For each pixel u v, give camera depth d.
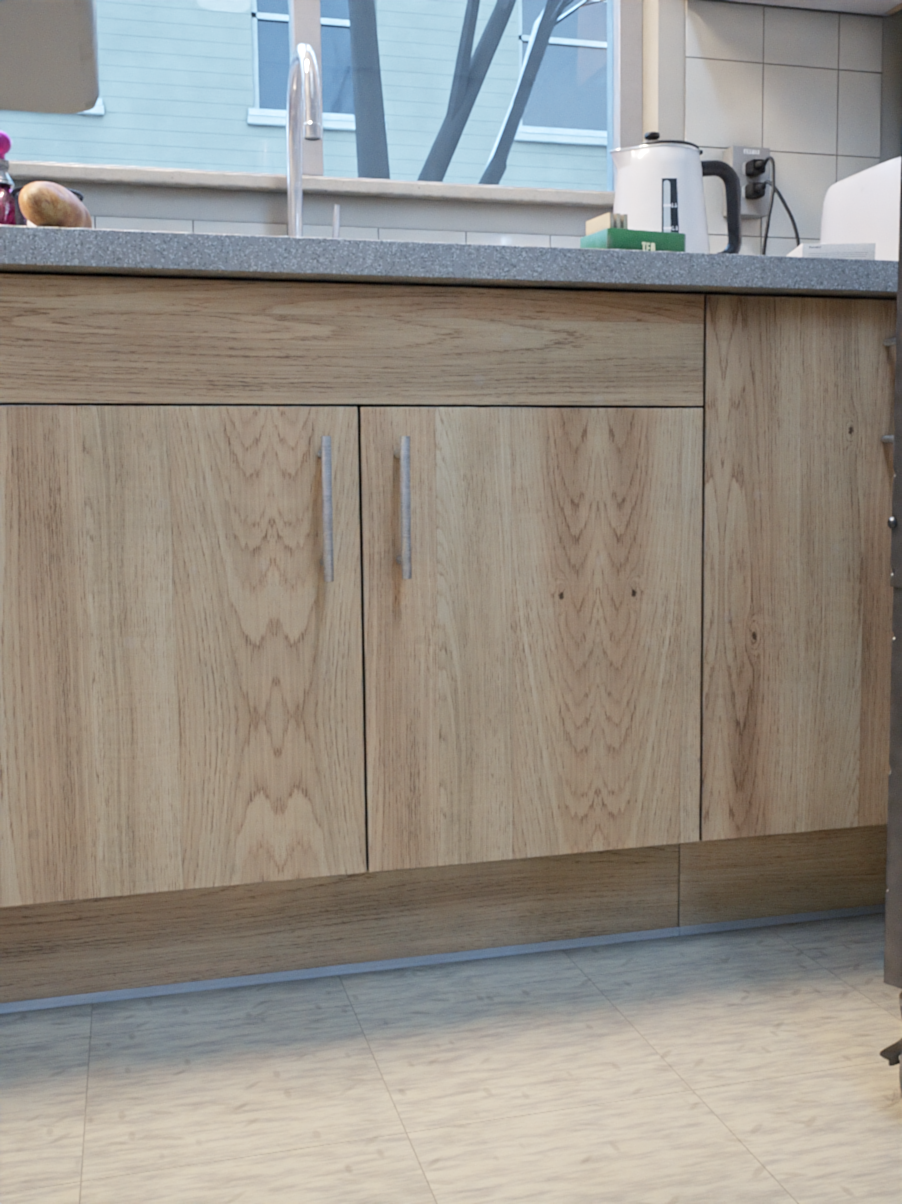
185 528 1.420
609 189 2.237
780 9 2.169
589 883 1.663
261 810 1.473
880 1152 1.154
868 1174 1.118
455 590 1.510
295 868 1.490
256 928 1.551
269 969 1.560
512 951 1.641
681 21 2.128
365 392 1.459
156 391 1.398
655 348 1.548
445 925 1.616
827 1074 1.305
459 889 1.616
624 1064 1.332
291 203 1.906
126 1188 1.109
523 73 7.502
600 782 1.583
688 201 1.804
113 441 1.391
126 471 1.397
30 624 1.386
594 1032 1.410
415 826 1.524
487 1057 1.352
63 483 1.381
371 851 1.513
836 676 1.658
